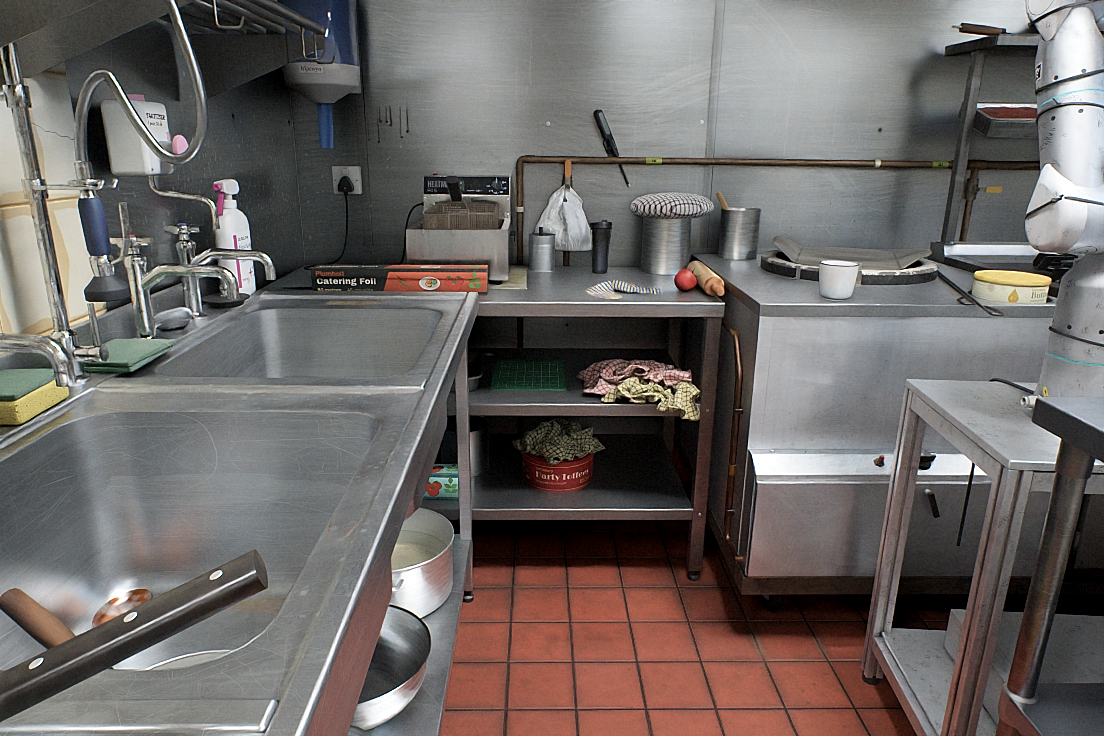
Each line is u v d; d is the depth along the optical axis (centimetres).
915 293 185.1
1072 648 153.0
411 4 230.8
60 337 112.2
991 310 167.2
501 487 224.3
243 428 108.3
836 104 241.5
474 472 231.4
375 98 238.7
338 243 252.3
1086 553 185.0
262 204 214.5
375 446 95.4
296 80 216.3
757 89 239.7
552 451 216.7
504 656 186.7
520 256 250.9
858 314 172.5
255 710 49.4
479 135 242.6
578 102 240.0
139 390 114.2
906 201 251.0
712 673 181.3
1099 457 94.4
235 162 195.4
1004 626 159.8
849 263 177.6
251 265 180.6
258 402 110.5
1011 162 242.8
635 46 235.3
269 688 52.9
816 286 193.1
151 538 113.1
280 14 139.1
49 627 82.9
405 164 244.9
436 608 170.8
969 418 136.4
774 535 179.5
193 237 171.6
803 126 243.3
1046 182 126.2
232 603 41.2
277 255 227.0
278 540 113.5
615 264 255.9
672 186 248.4
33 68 109.3
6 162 111.0
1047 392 134.7
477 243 208.2
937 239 255.0
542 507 212.3
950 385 155.1
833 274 172.5
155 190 139.3
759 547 180.6
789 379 177.4
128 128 131.7
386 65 235.9
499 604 207.6
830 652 189.2
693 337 245.3
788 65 237.8
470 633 195.3
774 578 185.2
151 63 152.7
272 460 109.8
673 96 240.0
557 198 242.6
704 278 203.2
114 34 108.1
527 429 273.4
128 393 113.8
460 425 192.6
